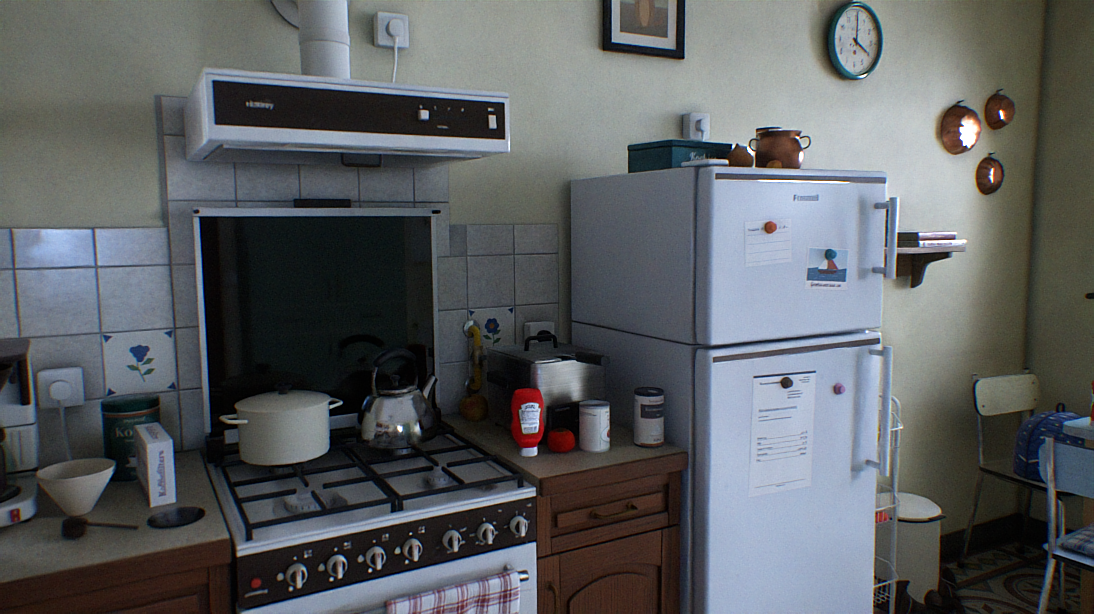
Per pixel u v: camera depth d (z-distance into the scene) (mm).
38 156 1678
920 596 2875
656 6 2396
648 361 1974
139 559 1274
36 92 1667
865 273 1995
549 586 1683
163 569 1292
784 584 1949
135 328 1789
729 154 2050
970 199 3232
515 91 2200
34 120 1670
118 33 1729
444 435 2060
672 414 1899
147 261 1789
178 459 1805
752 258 1805
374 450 1944
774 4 2633
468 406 2091
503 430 2020
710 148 2073
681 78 2475
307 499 1568
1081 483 2239
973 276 3287
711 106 2542
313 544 1420
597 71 2324
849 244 1957
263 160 1787
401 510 1516
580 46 2289
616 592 1787
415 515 1510
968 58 3144
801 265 1884
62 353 1726
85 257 1730
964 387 3324
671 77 2456
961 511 3387
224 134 1382
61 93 1688
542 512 1669
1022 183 3392
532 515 1639
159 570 1289
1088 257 3266
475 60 2134
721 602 1851
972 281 3287
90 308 1744
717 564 1835
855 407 2021
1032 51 3340
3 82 1639
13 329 1680
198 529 1386
